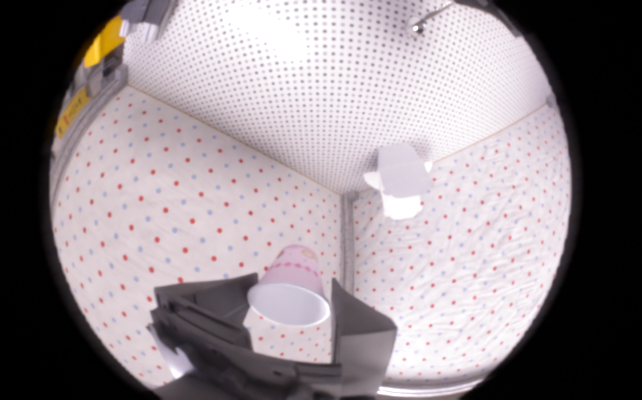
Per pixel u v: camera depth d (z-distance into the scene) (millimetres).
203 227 306
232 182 398
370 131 399
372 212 606
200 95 302
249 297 92
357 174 580
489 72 131
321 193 639
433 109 296
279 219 462
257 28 182
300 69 267
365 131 401
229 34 183
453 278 278
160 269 198
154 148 260
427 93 264
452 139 361
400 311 348
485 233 250
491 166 278
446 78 212
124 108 186
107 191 143
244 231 375
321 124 395
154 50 145
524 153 157
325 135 428
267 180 481
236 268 323
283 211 483
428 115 316
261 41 208
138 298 126
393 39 181
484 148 308
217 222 334
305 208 550
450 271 296
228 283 82
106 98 114
